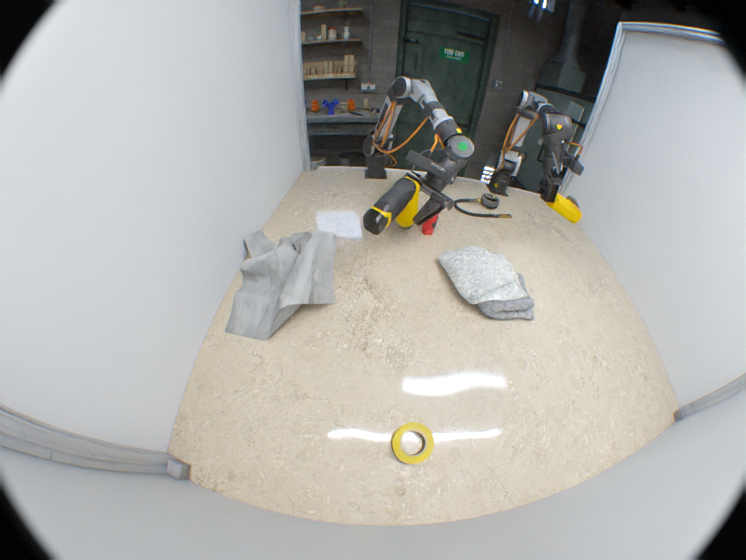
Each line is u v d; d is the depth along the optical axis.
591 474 0.207
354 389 0.339
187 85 0.214
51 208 0.077
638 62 0.227
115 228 0.169
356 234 0.592
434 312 0.442
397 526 0.200
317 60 1.465
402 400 0.330
